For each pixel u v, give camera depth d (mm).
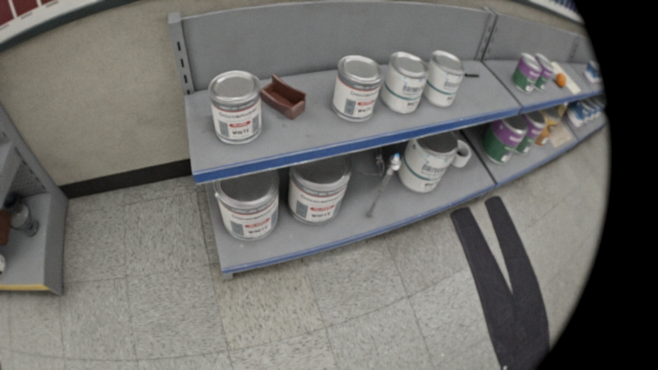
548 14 947
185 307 919
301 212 925
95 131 960
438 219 1093
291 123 749
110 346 806
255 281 980
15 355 695
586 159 1243
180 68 756
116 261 1011
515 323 757
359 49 851
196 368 786
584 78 1045
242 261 884
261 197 794
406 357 775
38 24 585
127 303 914
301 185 830
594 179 1133
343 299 929
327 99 803
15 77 699
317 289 956
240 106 628
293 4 702
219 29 712
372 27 798
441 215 1103
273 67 838
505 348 703
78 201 1169
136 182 1202
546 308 754
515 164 1074
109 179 1148
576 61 1150
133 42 770
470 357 724
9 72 678
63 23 612
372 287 948
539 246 947
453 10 786
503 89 866
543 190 1132
